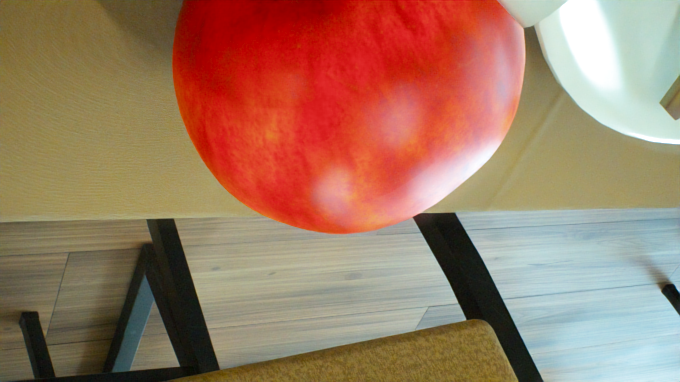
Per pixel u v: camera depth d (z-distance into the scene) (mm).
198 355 970
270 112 178
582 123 312
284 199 191
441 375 639
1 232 1311
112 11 217
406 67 176
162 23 224
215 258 1519
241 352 1717
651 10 268
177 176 259
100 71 227
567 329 2138
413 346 645
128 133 242
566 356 2227
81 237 1375
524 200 329
